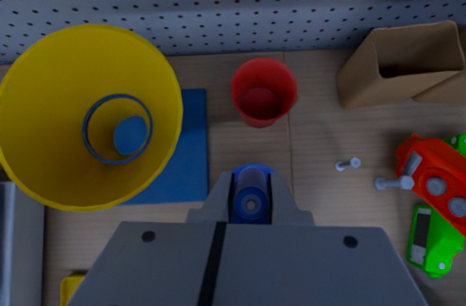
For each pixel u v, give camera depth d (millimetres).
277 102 454
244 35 425
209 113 456
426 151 371
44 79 256
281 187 176
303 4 358
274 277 105
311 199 439
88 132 296
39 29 383
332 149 448
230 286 102
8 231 360
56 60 254
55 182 241
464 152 394
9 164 228
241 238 124
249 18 383
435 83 366
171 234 127
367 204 437
